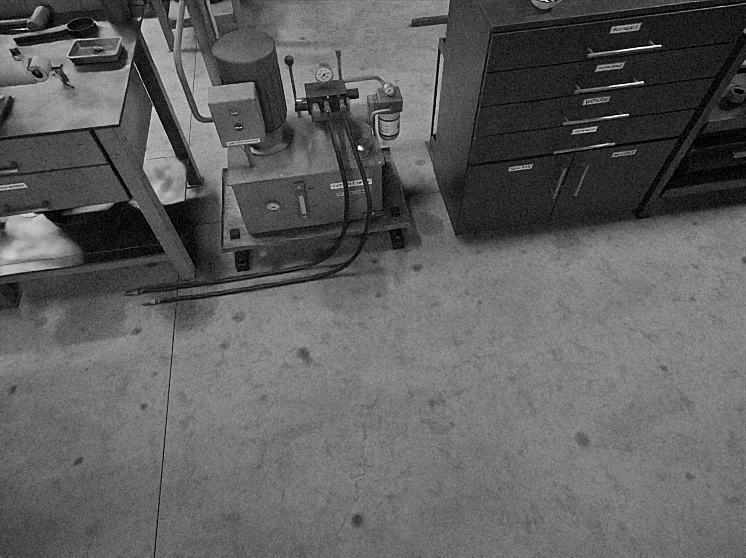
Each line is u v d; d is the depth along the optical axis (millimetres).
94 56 1674
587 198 2173
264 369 1953
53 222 2057
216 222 2422
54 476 1738
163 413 1859
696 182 2267
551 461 1719
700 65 1702
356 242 2323
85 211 2200
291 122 2115
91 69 1680
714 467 1696
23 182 1673
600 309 2072
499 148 1854
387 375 1923
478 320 2057
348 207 1950
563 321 2043
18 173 1644
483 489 1672
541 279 2170
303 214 2089
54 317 2124
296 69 3183
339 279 2200
